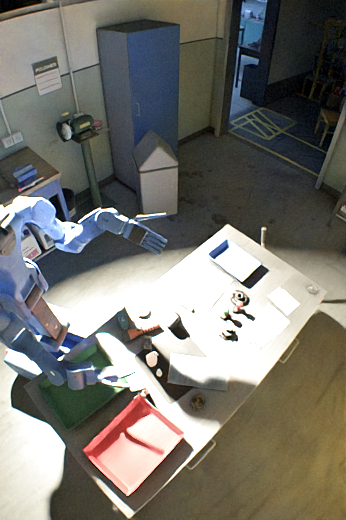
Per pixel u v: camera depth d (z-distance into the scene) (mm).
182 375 1334
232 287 1657
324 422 1897
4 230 1116
